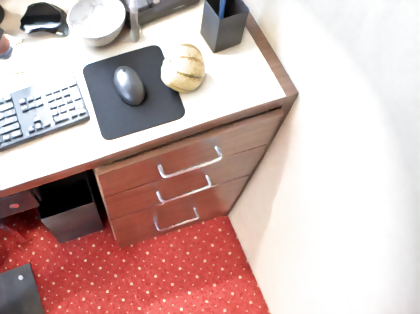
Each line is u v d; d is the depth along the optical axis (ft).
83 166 2.634
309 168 2.750
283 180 3.202
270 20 2.574
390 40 1.727
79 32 2.826
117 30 2.639
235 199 4.381
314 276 3.194
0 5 3.074
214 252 4.831
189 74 2.429
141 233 4.338
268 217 3.740
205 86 2.651
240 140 2.844
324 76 2.228
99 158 2.597
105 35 2.616
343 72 2.055
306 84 2.438
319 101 2.365
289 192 3.166
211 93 2.631
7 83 2.860
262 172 3.551
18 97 2.746
